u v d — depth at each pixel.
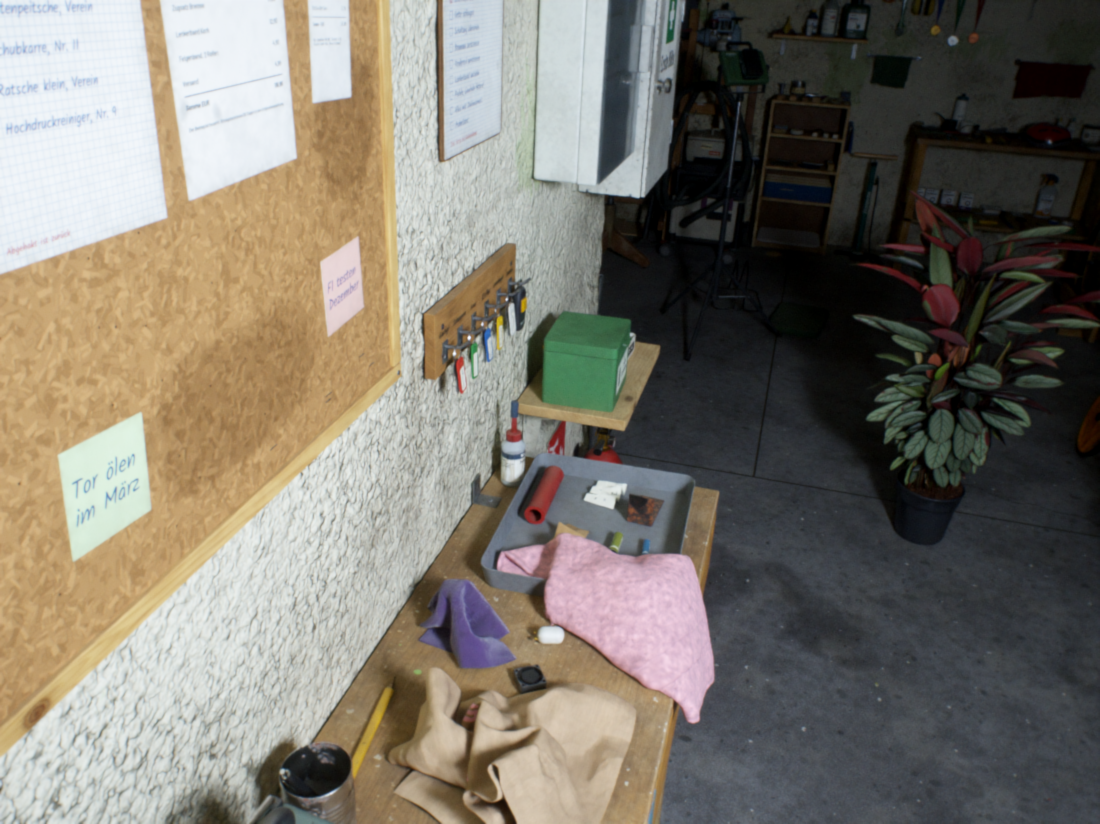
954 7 5.435
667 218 5.823
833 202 5.798
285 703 0.956
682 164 5.608
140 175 0.600
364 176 0.909
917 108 5.708
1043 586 2.849
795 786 2.116
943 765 2.192
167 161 0.625
